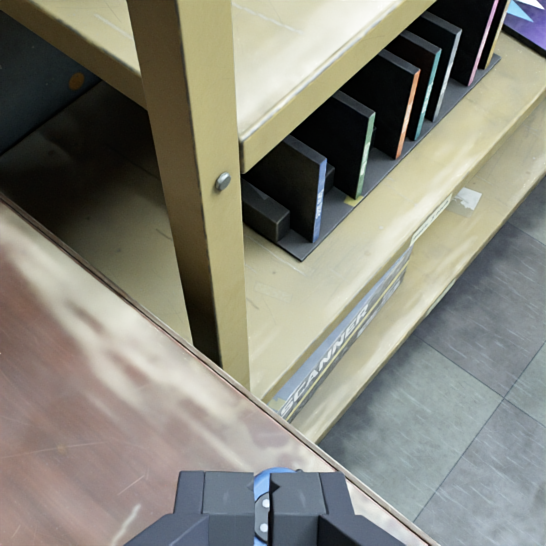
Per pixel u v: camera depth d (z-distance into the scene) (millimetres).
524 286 1329
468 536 1107
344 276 752
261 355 707
